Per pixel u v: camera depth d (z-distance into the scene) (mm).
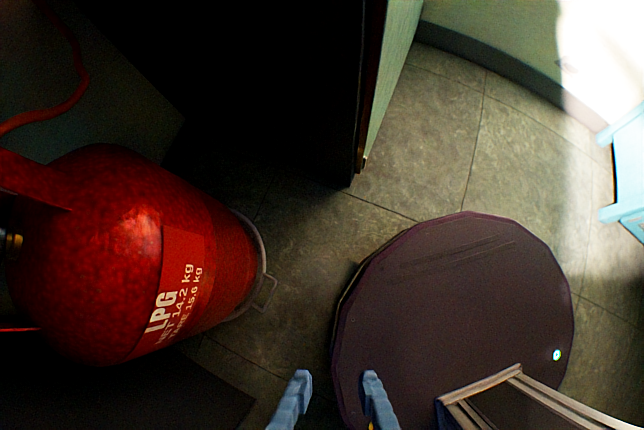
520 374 299
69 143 382
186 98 540
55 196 158
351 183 694
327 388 588
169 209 258
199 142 794
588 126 617
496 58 666
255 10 225
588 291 524
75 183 185
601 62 377
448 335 355
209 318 371
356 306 385
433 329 361
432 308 368
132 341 210
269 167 739
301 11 210
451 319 360
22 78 218
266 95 404
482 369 332
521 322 339
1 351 196
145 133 582
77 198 180
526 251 363
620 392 366
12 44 158
